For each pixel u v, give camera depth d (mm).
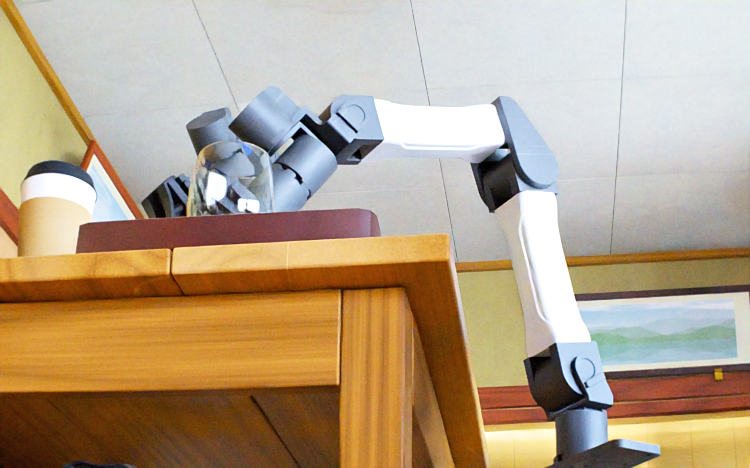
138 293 879
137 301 880
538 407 4458
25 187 956
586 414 1363
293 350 845
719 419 4349
